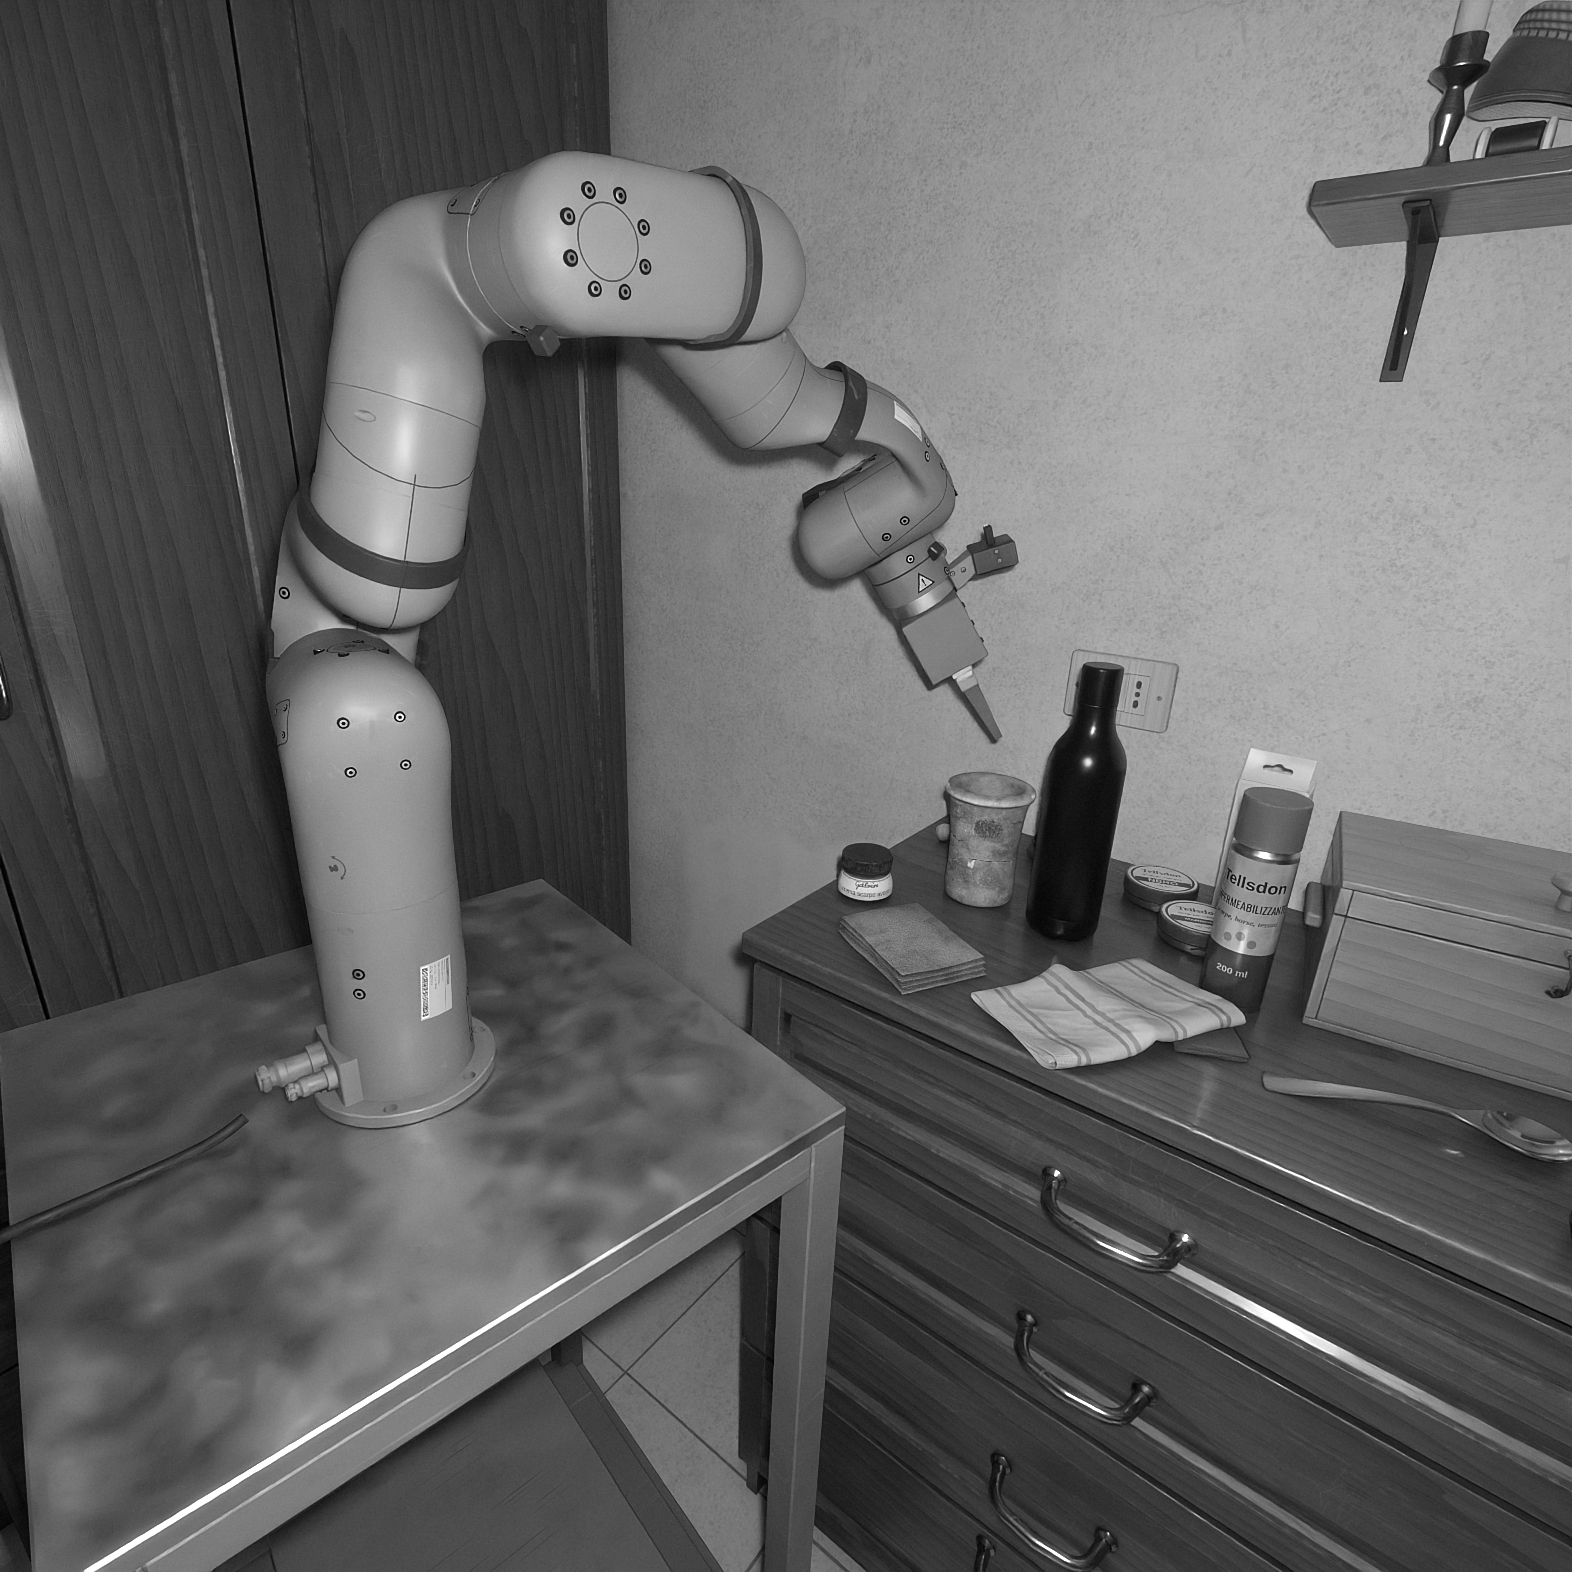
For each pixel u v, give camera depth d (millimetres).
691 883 1558
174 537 933
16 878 895
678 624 1416
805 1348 682
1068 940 845
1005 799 865
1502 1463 550
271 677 572
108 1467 386
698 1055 672
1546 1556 548
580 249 445
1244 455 874
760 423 643
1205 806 983
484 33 1060
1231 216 831
